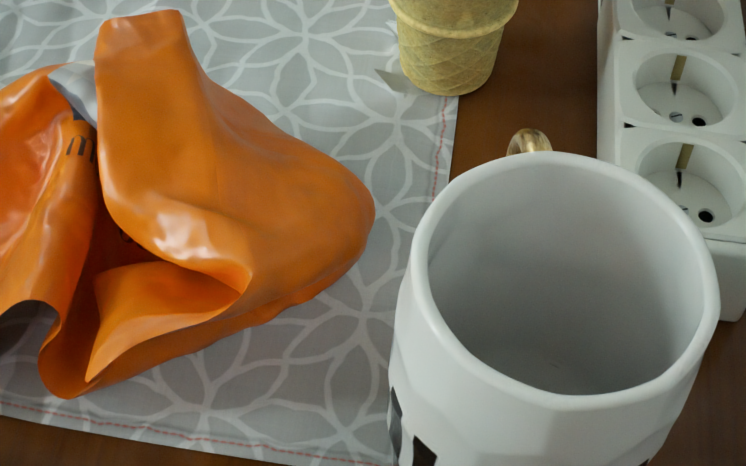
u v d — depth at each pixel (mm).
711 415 357
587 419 246
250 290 303
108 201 329
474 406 256
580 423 248
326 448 347
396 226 402
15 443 344
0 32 463
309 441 348
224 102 386
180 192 330
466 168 421
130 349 331
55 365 346
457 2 391
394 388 296
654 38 409
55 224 337
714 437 351
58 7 473
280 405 356
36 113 372
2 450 343
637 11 444
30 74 368
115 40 366
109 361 302
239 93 441
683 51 406
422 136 429
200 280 340
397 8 411
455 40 411
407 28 418
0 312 320
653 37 409
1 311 320
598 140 425
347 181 364
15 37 461
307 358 367
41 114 374
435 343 255
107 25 376
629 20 415
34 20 468
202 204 328
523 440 256
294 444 347
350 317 377
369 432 350
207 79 396
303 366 365
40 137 376
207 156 335
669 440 351
